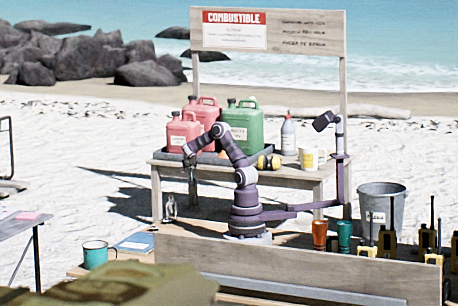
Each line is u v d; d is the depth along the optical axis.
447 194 7.302
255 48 6.943
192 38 7.128
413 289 3.334
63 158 8.564
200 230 4.277
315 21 6.751
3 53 15.023
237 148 4.067
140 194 7.530
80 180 7.921
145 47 13.902
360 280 3.406
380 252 3.805
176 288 1.525
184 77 14.160
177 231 4.272
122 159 8.489
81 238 6.626
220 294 3.607
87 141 9.105
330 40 6.722
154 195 6.797
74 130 9.519
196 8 7.093
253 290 3.571
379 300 3.367
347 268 3.420
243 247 3.570
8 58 14.856
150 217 7.009
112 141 9.083
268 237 4.025
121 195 7.517
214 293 1.634
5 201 7.437
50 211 7.188
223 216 6.988
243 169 4.019
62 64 13.731
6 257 6.312
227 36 7.018
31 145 9.013
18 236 6.688
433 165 8.039
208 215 7.018
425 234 3.792
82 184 7.815
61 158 8.566
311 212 7.015
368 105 10.228
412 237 6.462
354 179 7.742
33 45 15.336
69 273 3.852
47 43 15.362
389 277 3.363
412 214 6.900
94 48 14.023
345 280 3.427
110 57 14.325
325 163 6.586
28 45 15.199
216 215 7.013
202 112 6.896
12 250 6.432
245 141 6.782
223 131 4.089
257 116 6.776
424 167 7.993
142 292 1.452
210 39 7.072
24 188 7.710
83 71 14.034
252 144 6.773
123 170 8.166
